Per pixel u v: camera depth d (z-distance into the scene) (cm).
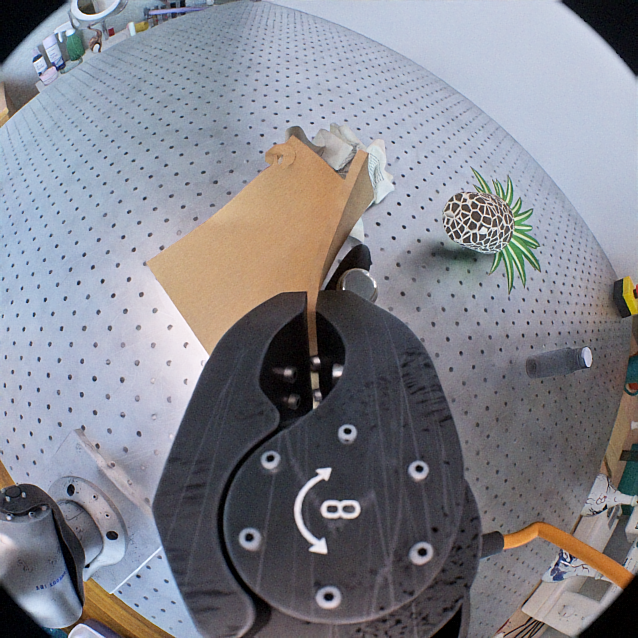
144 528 20.4
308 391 13.1
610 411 36.2
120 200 28.7
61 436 21.9
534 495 29.5
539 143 42.9
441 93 45.4
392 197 34.8
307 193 27.8
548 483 30.3
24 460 19.7
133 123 31.4
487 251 29.2
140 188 29.3
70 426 22.4
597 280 42.5
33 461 20.2
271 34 42.2
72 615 8.0
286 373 10.2
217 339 27.0
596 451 33.5
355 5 40.5
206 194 30.5
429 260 33.6
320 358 11.8
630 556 18.8
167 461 5.2
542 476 30.4
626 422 49.0
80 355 24.3
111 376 24.6
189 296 27.4
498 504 28.4
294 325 10.3
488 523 27.6
